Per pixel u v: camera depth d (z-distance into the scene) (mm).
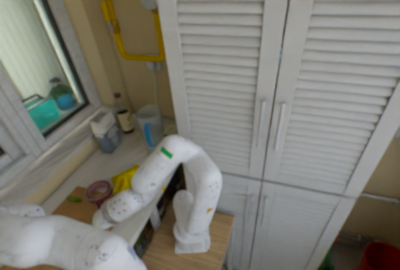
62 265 393
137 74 1290
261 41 595
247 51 627
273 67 626
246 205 1028
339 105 642
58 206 940
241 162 887
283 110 647
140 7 1059
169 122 1376
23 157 962
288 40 575
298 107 684
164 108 1382
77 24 1072
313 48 573
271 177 878
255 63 638
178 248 947
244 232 1168
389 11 488
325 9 519
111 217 676
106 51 1180
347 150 722
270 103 693
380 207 1354
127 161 1132
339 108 644
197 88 747
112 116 1150
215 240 972
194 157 678
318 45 567
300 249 1120
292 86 642
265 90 673
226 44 629
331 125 690
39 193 945
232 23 592
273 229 1090
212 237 982
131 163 1120
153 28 1101
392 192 1266
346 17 522
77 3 1009
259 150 815
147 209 915
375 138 663
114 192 953
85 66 1187
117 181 974
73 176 1070
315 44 569
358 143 700
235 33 605
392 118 616
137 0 1044
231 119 783
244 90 696
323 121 682
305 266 1204
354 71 577
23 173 946
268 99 687
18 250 369
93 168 1105
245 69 660
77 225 427
